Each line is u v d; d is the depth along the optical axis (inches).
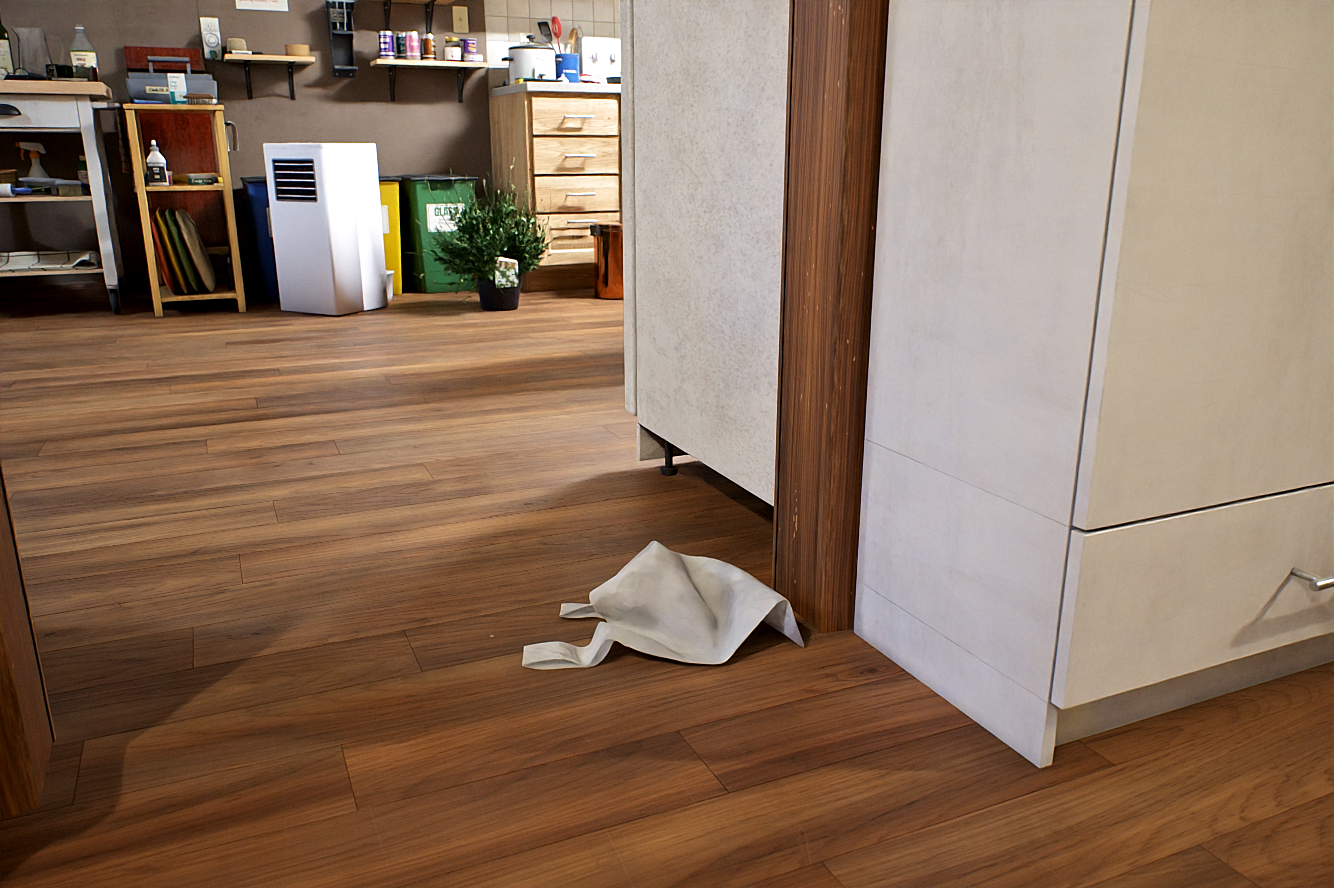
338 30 180.08
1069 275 38.65
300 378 116.48
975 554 45.52
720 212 64.93
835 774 42.96
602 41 196.56
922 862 37.67
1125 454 39.33
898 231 47.81
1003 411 42.80
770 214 59.28
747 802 41.12
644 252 76.88
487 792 41.75
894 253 48.28
